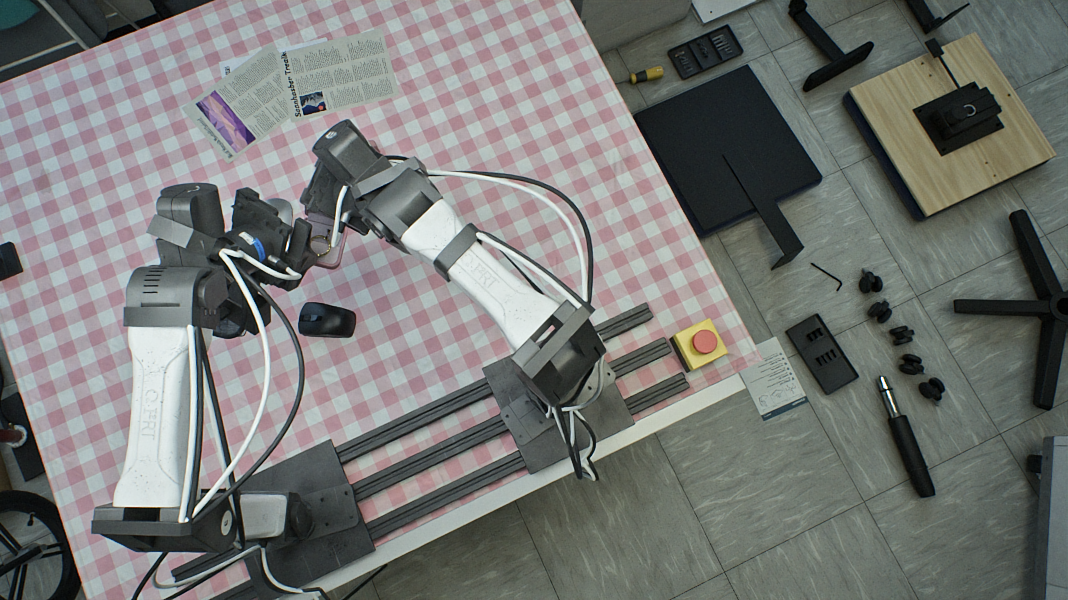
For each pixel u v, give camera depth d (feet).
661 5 6.965
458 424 3.898
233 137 4.234
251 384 3.939
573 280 4.065
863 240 6.940
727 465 6.501
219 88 4.297
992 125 6.930
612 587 6.285
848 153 7.123
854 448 6.536
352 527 3.672
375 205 2.471
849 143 7.145
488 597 6.266
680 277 4.070
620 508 6.421
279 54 4.341
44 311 4.020
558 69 4.333
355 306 4.030
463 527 6.384
